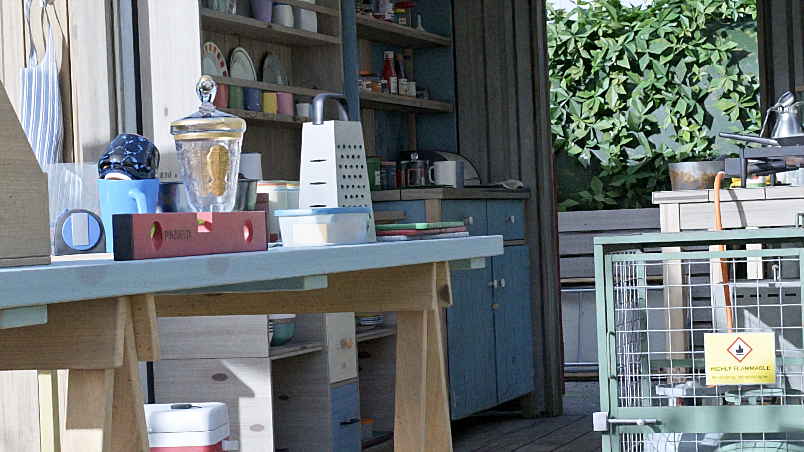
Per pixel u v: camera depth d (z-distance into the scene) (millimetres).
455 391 6804
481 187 7459
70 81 5937
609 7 10106
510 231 7662
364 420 6637
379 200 6819
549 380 7887
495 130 7985
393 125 7822
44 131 5890
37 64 5963
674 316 5238
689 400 4830
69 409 2099
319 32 6787
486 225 7347
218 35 6218
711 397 4772
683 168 5310
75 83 5925
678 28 10017
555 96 10199
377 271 3178
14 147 2095
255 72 6431
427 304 3141
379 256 2855
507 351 7490
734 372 4471
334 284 3196
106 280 2027
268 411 5588
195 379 5655
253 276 2401
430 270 3150
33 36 5965
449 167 6983
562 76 10278
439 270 3221
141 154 2914
